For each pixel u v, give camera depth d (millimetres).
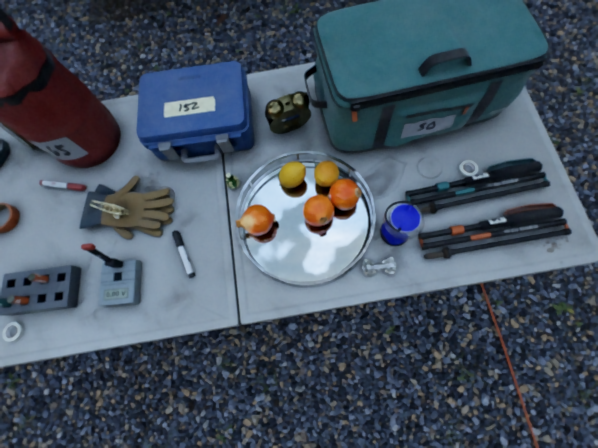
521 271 768
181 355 1473
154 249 845
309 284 785
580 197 1576
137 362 1471
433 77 689
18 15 2229
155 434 1375
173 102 829
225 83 838
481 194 834
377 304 1474
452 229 784
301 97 804
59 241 869
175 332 776
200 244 841
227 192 889
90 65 2046
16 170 949
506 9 736
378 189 857
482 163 861
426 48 714
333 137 834
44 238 875
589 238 783
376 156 887
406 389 1362
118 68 2016
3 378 1482
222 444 1345
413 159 877
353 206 798
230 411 1385
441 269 782
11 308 783
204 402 1405
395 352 1418
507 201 824
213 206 872
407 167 871
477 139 883
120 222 850
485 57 698
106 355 1484
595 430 1278
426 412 1330
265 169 897
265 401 1388
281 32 2030
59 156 857
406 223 690
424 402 1348
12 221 880
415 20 741
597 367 1349
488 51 705
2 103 677
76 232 874
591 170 1609
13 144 978
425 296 1479
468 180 820
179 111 819
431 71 693
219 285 804
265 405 1381
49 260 854
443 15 739
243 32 2046
